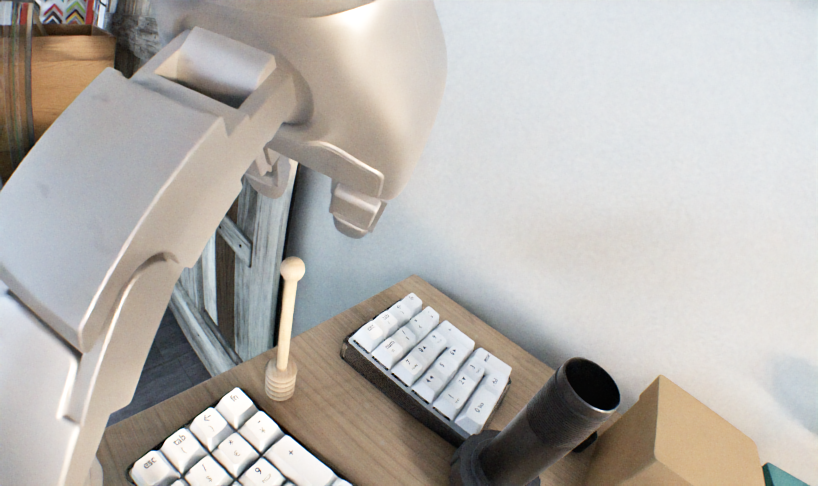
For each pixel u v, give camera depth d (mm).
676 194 232
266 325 587
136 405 768
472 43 306
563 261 304
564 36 255
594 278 289
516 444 136
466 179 346
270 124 58
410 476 178
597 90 252
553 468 205
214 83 52
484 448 165
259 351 640
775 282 188
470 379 231
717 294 222
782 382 186
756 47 161
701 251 227
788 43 143
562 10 249
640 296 266
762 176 184
